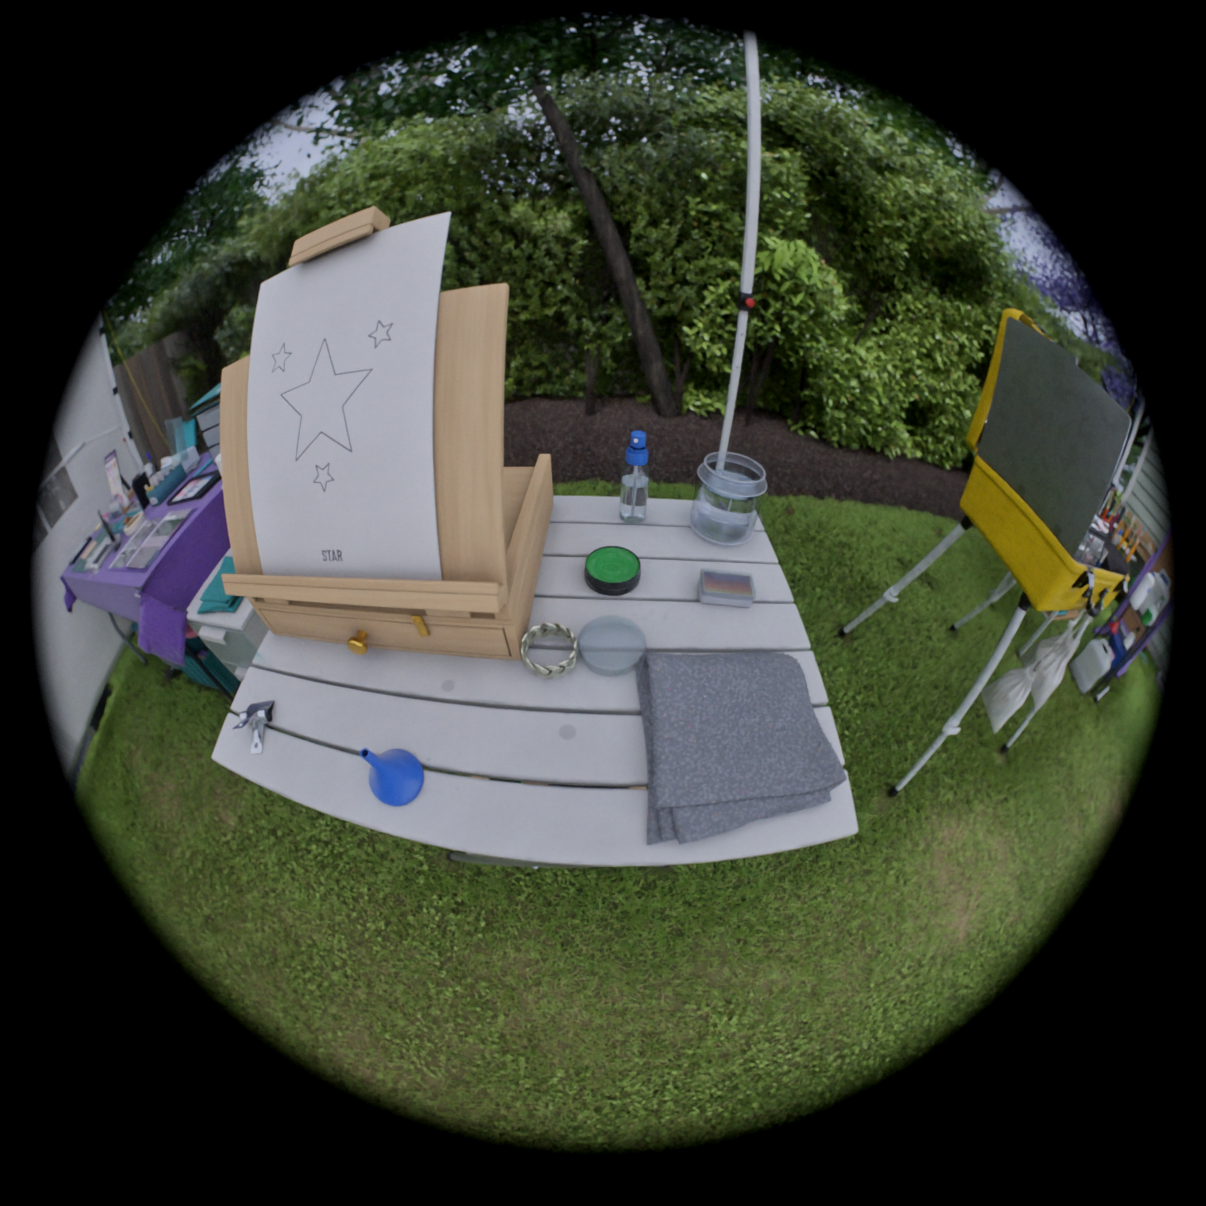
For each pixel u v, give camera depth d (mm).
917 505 2030
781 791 239
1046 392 313
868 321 1970
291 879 598
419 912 642
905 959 443
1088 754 616
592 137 1348
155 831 476
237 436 236
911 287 1697
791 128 1011
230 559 579
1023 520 466
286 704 289
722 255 1773
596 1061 370
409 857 737
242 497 257
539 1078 316
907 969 414
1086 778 551
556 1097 273
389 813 236
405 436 243
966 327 1637
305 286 190
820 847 768
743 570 435
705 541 471
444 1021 417
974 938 381
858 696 1098
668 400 2561
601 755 285
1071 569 336
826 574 1520
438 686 322
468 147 1119
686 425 2564
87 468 532
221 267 1325
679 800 240
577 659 348
